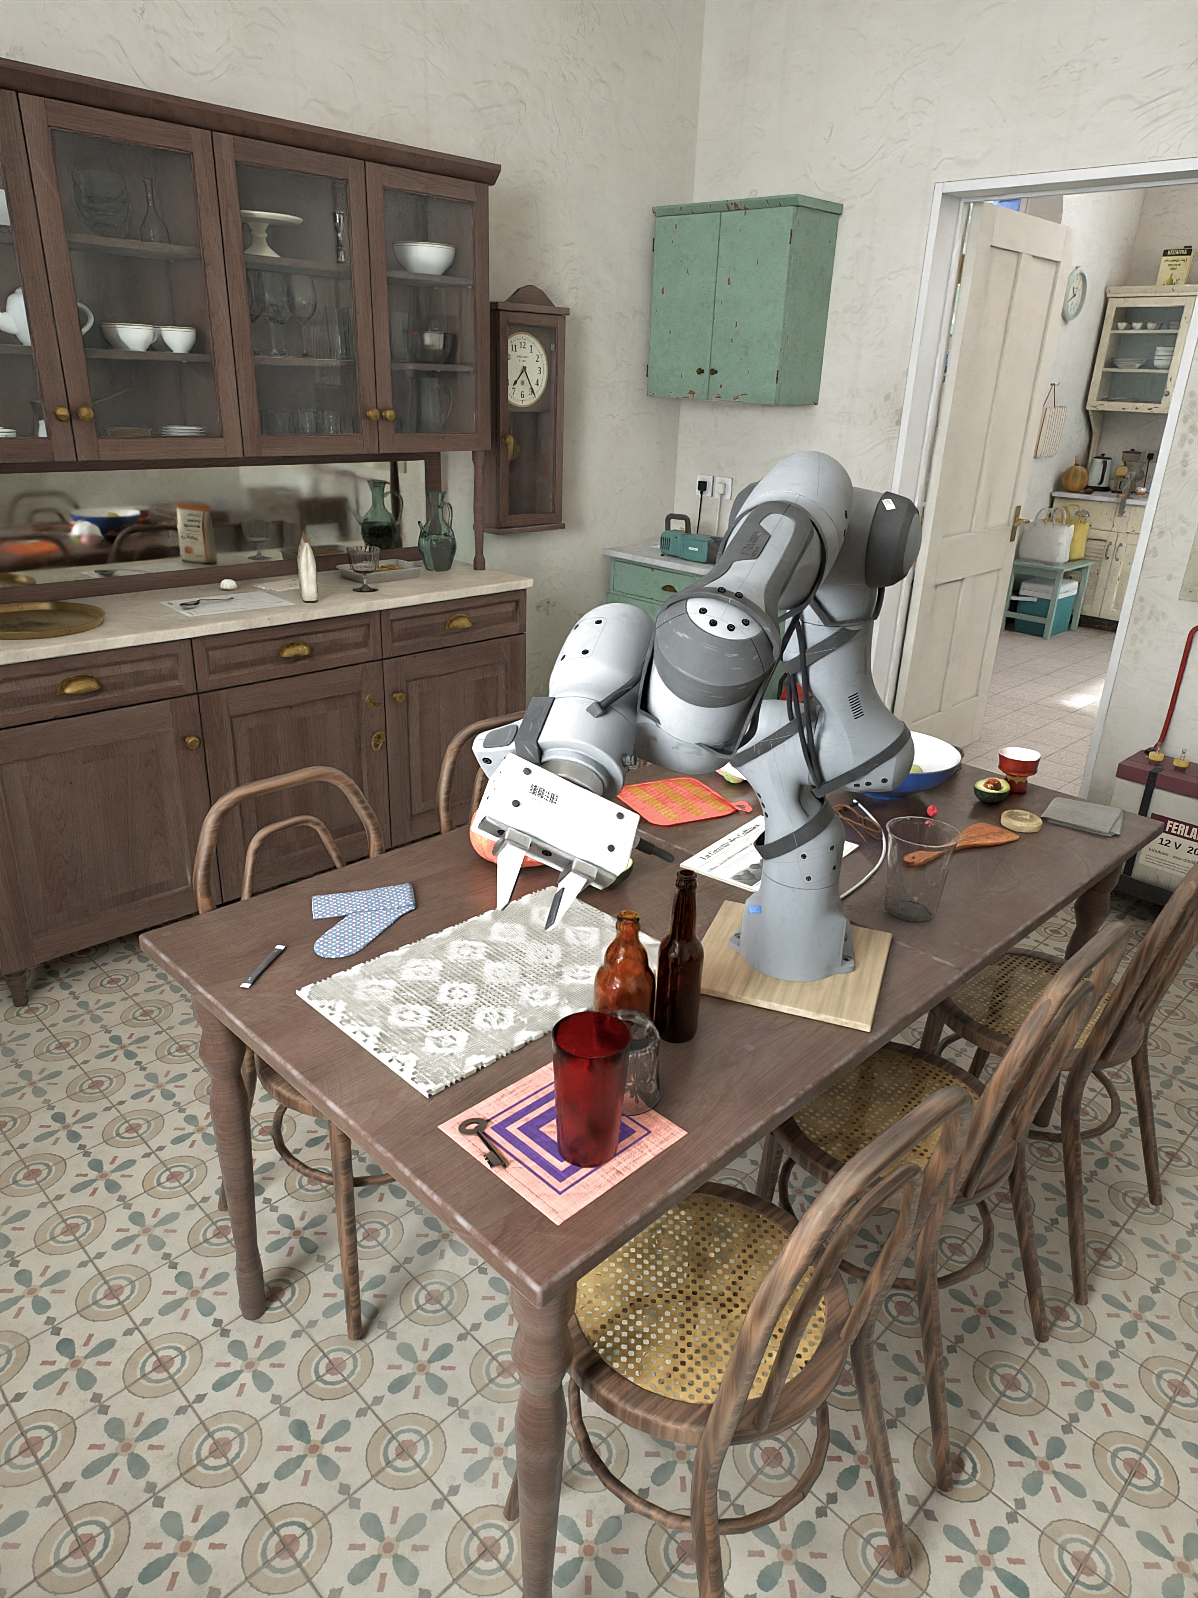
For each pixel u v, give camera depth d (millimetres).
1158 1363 1841
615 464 4221
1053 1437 1704
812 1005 1437
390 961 1507
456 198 3030
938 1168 1241
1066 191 3297
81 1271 1929
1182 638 3261
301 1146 2247
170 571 3030
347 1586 1459
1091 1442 1700
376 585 3208
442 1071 1280
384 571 3237
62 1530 1516
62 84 2282
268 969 1489
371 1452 1633
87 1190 2111
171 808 2774
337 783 1927
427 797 3388
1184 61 2907
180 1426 1662
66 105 2309
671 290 3946
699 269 3836
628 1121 1218
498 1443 1654
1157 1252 2073
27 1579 1457
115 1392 1712
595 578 4333
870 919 1696
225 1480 1587
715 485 4346
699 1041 1370
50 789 2534
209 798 2838
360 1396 1720
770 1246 1450
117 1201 2087
